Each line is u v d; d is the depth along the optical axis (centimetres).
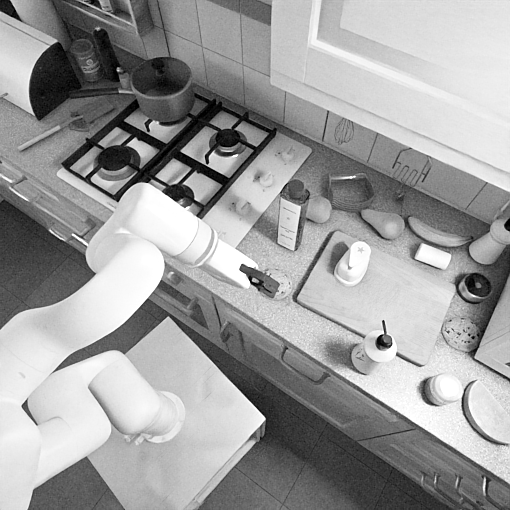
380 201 112.8
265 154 120.5
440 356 92.2
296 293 99.9
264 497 157.0
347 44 59.1
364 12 53.5
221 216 110.2
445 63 52.5
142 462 97.7
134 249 50.3
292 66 67.2
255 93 123.8
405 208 111.6
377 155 114.2
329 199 112.7
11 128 127.2
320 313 96.1
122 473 96.7
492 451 82.9
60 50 122.4
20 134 126.0
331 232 108.1
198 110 129.5
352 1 53.3
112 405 74.8
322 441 166.2
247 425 101.5
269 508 155.3
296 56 65.2
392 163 113.3
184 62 119.7
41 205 156.5
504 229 92.3
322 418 170.4
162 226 56.7
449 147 62.1
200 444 99.5
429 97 57.3
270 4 97.0
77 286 200.2
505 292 95.1
